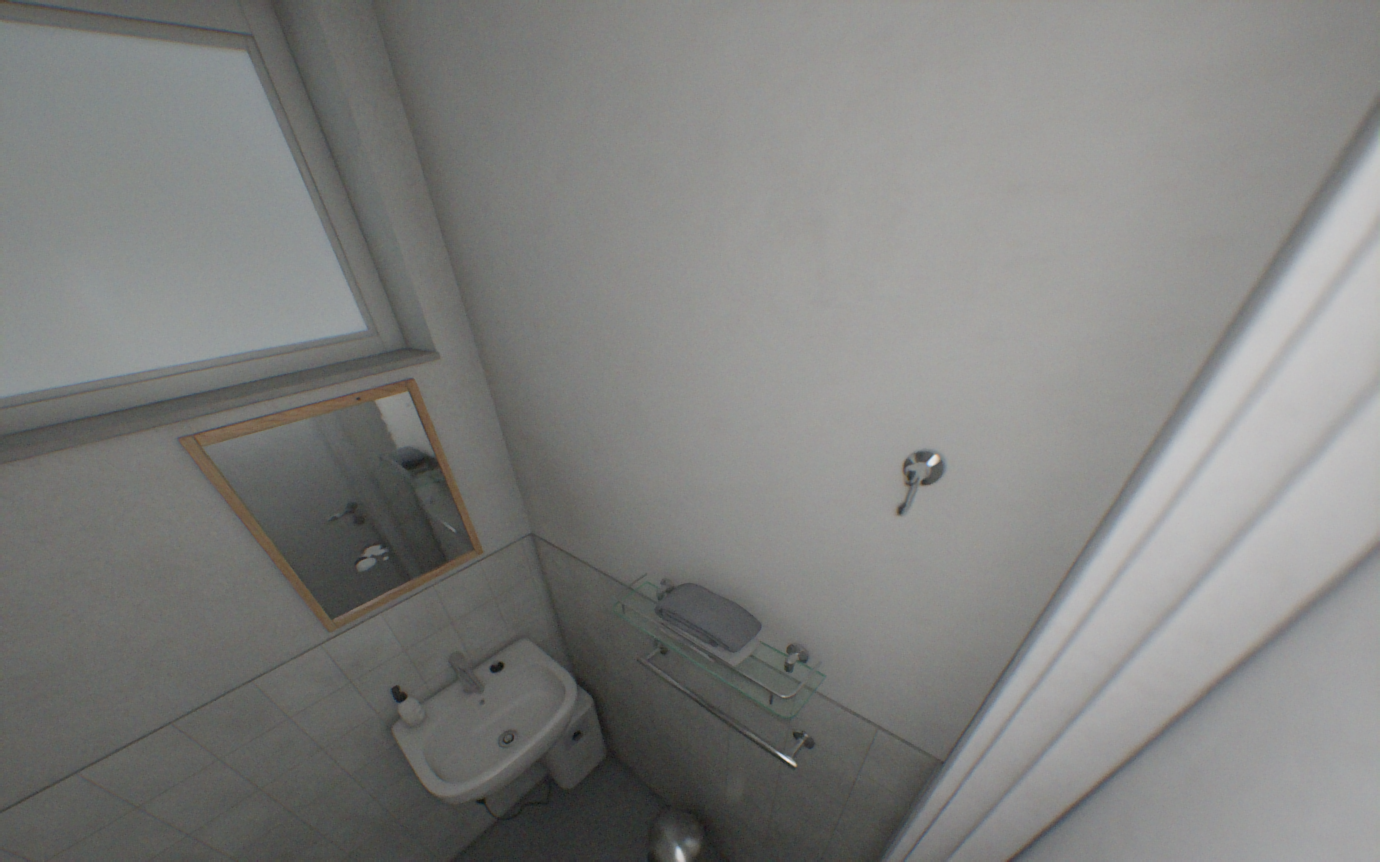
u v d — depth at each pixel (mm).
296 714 1098
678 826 1481
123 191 763
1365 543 178
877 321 457
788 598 748
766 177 463
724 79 446
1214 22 261
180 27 729
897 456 509
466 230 870
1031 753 338
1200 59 270
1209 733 220
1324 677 170
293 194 906
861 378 495
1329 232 160
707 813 1539
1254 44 256
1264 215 280
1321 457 175
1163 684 249
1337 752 149
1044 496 431
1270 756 176
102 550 764
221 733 996
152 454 763
